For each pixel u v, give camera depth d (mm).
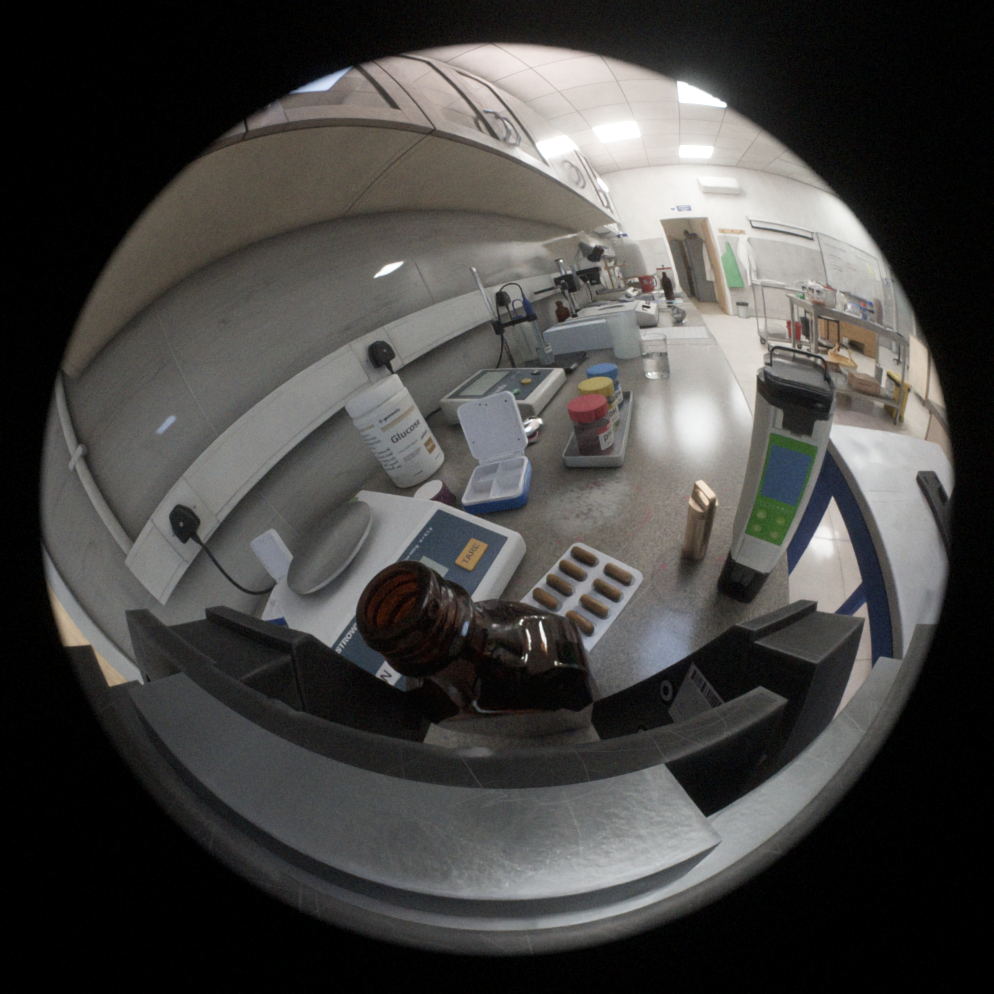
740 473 206
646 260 3540
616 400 314
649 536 208
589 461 294
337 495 497
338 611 197
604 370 329
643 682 60
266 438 339
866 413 756
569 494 282
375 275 466
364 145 135
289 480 416
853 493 110
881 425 593
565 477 305
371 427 359
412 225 491
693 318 639
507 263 821
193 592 262
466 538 228
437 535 233
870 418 708
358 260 421
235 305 257
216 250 156
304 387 377
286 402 356
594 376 333
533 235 940
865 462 101
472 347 745
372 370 475
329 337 428
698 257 3931
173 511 211
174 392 211
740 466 211
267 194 126
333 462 484
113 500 127
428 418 645
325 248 351
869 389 623
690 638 138
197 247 108
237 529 340
